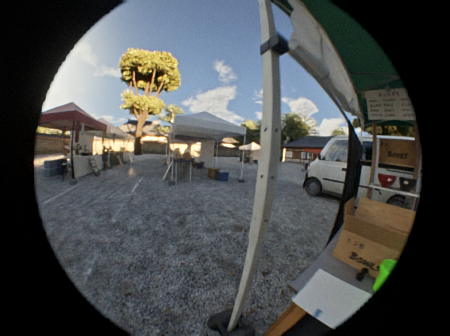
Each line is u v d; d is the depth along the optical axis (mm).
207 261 982
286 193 3488
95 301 248
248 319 441
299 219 1873
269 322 400
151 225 1407
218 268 912
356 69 628
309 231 1494
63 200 1111
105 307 257
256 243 261
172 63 13929
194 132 5988
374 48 325
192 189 3268
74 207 1109
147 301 460
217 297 612
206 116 4479
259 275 836
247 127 38240
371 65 493
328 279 221
